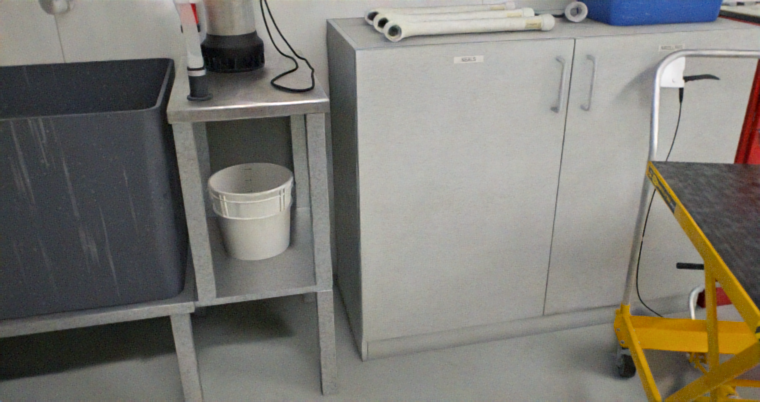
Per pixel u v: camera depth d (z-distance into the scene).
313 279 1.610
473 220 1.726
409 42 1.531
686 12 1.745
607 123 1.699
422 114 1.566
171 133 1.528
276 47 1.770
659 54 1.650
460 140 1.619
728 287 1.078
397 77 1.513
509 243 1.785
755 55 1.588
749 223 1.242
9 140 1.272
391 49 1.483
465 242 1.749
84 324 1.461
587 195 1.779
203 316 2.069
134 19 1.747
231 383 1.778
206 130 1.864
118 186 1.364
